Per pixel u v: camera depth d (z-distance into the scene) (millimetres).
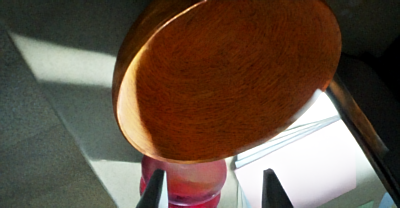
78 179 1790
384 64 360
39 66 250
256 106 301
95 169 342
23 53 239
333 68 267
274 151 409
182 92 289
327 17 237
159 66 271
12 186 1661
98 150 327
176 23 256
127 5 243
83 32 245
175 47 270
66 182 1774
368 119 272
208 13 259
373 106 309
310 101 286
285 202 128
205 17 261
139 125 264
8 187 1655
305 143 418
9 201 1718
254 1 258
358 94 308
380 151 266
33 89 1362
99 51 260
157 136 276
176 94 287
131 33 210
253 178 432
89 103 289
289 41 278
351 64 335
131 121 255
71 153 1660
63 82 267
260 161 413
